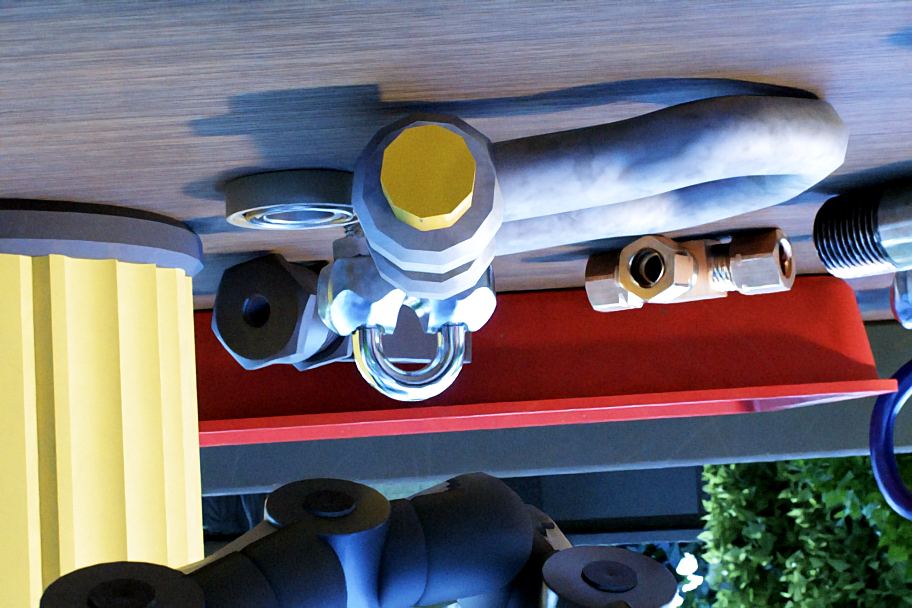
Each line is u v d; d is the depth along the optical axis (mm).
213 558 172
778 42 222
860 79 248
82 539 306
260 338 393
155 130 252
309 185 292
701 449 750
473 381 514
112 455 312
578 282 513
